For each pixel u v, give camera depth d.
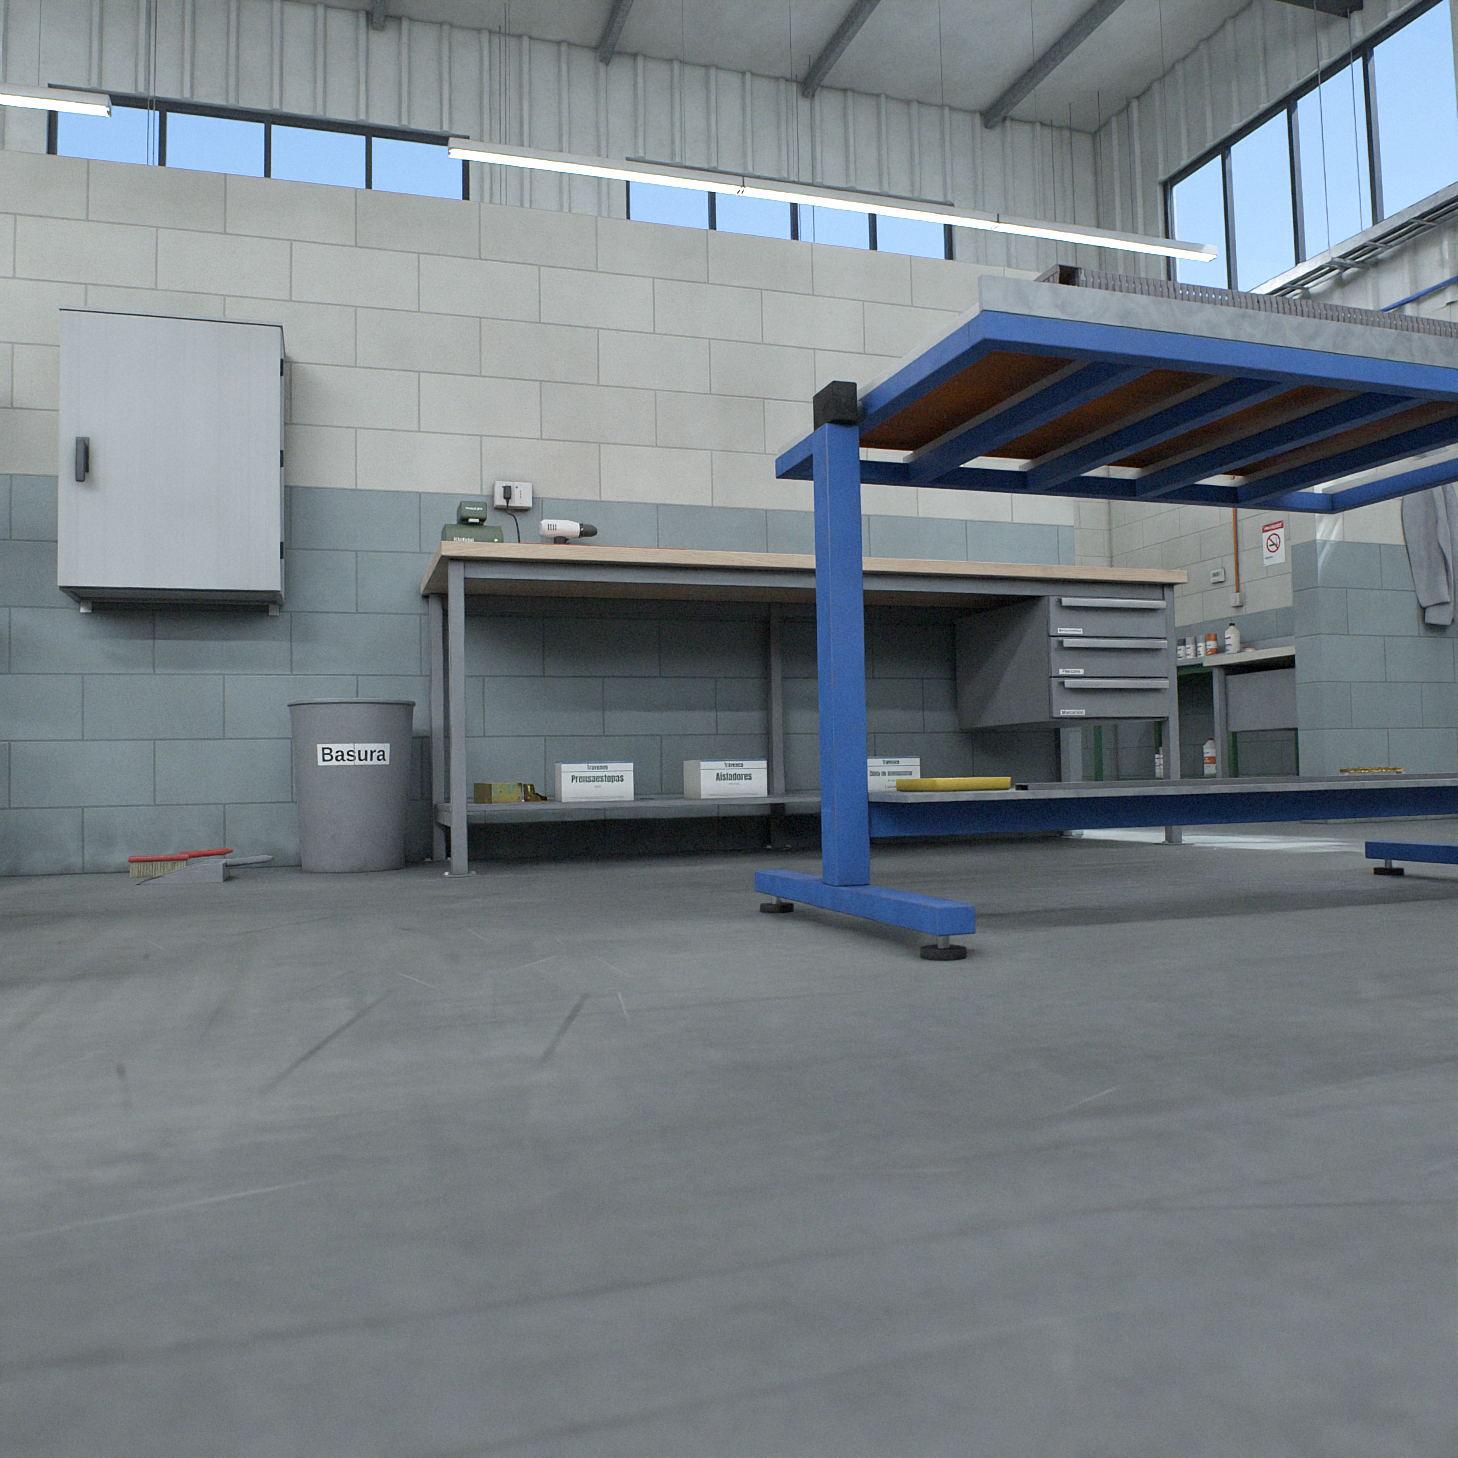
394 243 4.039
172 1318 0.585
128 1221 0.718
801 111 8.421
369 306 4.006
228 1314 0.589
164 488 3.532
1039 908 2.279
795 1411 0.491
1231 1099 0.939
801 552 4.449
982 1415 0.484
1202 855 3.535
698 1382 0.516
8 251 3.673
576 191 7.897
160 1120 0.938
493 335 4.130
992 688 4.266
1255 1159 0.793
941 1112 0.925
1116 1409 0.485
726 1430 0.477
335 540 3.944
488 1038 1.226
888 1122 0.902
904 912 1.749
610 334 4.258
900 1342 0.549
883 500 4.560
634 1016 1.326
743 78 8.282
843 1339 0.554
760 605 4.322
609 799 3.791
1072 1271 0.623
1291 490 2.627
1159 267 8.476
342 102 7.455
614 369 4.258
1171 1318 0.565
